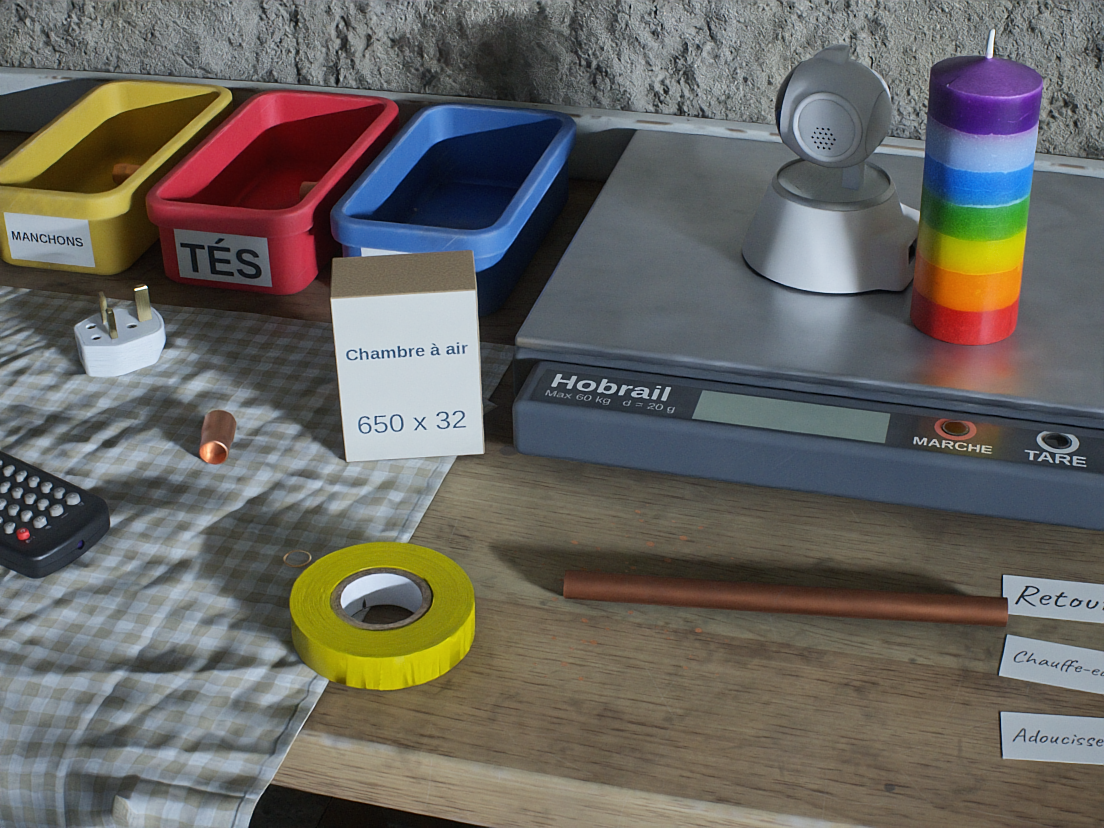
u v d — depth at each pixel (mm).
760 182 1124
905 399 916
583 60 1226
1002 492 866
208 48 1306
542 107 1233
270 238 1085
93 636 820
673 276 1017
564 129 1173
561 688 787
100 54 1331
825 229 986
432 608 807
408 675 785
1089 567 852
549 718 770
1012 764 735
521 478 930
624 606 837
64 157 1229
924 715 765
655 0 1185
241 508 908
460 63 1252
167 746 751
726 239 1056
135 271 1144
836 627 819
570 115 1223
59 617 832
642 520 895
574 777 738
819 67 970
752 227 1030
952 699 773
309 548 878
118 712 771
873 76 972
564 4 1209
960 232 912
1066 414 894
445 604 810
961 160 892
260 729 762
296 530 891
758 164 1148
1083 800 715
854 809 717
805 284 995
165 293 1116
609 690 786
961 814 711
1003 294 931
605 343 953
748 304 987
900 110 1179
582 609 836
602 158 1232
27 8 1324
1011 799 717
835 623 822
